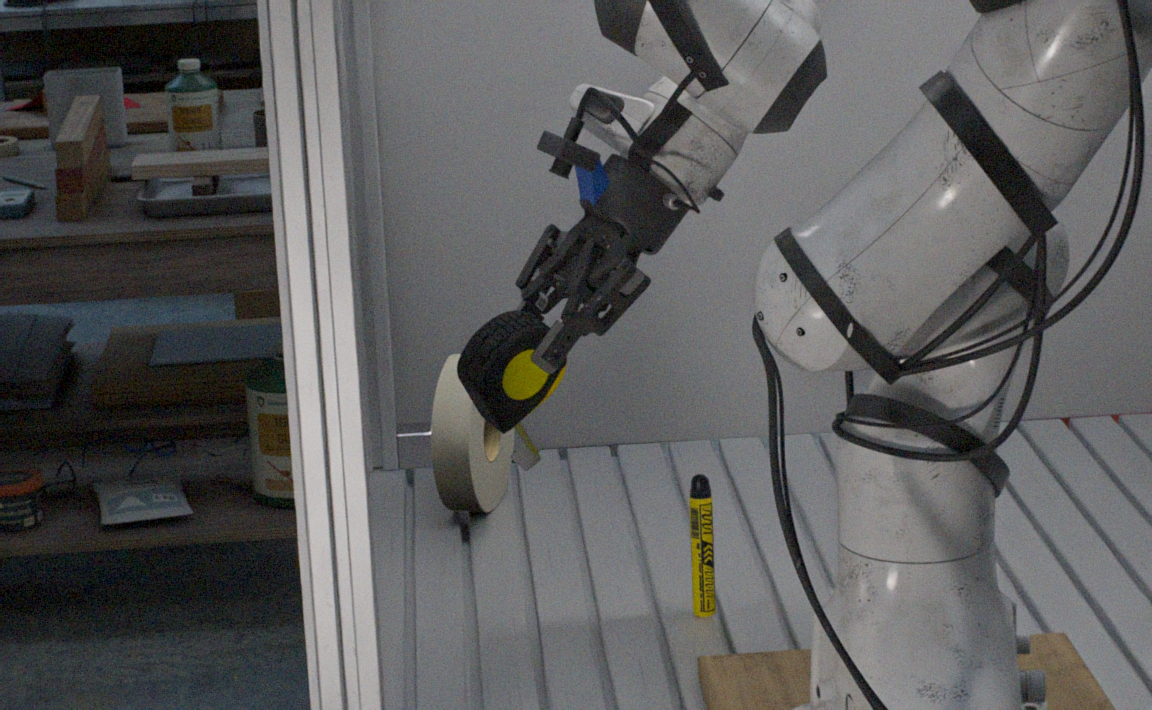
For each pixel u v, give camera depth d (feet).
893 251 5.471
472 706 6.512
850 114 8.172
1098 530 7.519
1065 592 6.990
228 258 13.992
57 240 13.852
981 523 5.837
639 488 7.982
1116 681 6.397
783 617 6.984
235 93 18.557
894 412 5.796
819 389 8.412
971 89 5.314
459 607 7.070
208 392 17.330
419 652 6.769
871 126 8.187
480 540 7.584
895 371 5.660
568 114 8.111
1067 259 5.898
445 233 8.188
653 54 6.249
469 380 6.481
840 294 5.471
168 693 14.241
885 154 5.558
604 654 6.805
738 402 8.406
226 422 17.132
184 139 15.492
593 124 6.591
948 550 5.801
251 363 17.597
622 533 7.592
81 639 15.072
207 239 13.954
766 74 6.190
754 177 8.207
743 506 7.802
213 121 15.530
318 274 5.217
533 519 7.744
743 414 8.418
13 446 17.062
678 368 8.361
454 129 8.100
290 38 5.055
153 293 14.011
